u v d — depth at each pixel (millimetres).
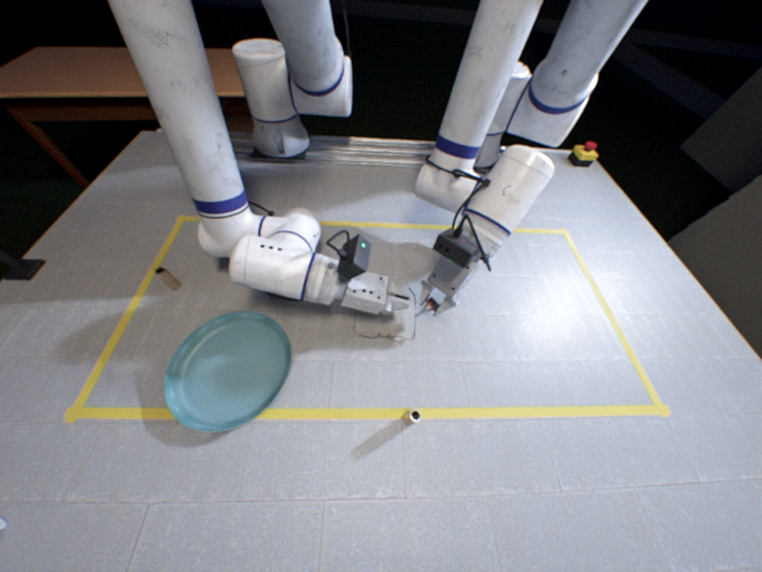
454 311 650
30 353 530
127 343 555
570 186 985
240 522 411
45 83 1121
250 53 703
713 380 591
